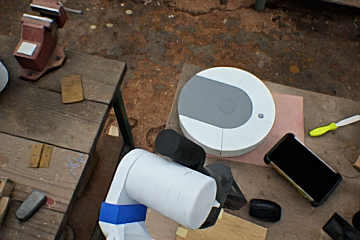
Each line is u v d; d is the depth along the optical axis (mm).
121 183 372
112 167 1589
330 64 2204
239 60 2186
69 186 872
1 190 809
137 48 2198
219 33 2297
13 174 881
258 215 891
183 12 2382
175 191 337
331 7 2477
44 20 992
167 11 2379
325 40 2309
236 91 1032
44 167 891
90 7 2366
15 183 869
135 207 396
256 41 2275
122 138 1667
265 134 951
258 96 1019
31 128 949
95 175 1566
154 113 1960
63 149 923
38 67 1005
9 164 894
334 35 2336
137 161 375
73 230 1440
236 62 2177
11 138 932
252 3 2454
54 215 833
